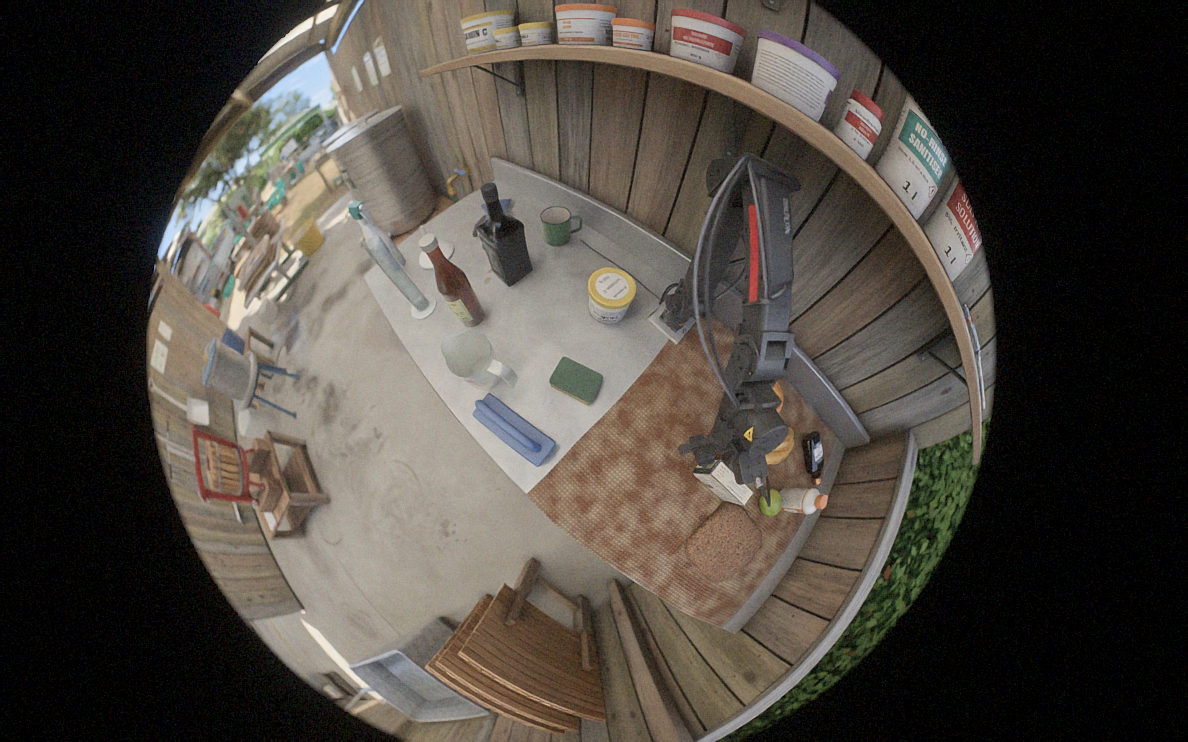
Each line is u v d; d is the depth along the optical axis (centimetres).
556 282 65.7
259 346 155.7
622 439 50.7
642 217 60.8
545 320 61.4
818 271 34.0
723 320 61.0
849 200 20.0
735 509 41.6
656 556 40.6
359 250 194.7
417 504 114.8
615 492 46.5
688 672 25.5
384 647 48.3
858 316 30.4
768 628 23.4
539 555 106.9
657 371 56.2
